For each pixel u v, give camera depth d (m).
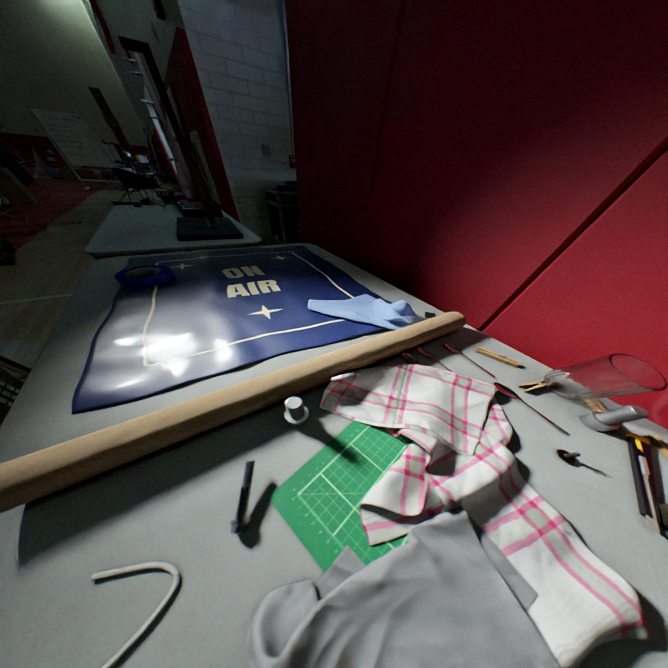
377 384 0.329
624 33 0.262
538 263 0.418
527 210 0.399
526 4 0.309
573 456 0.254
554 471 0.251
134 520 0.194
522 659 0.142
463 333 0.469
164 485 0.217
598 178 0.320
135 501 0.205
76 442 0.205
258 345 0.392
